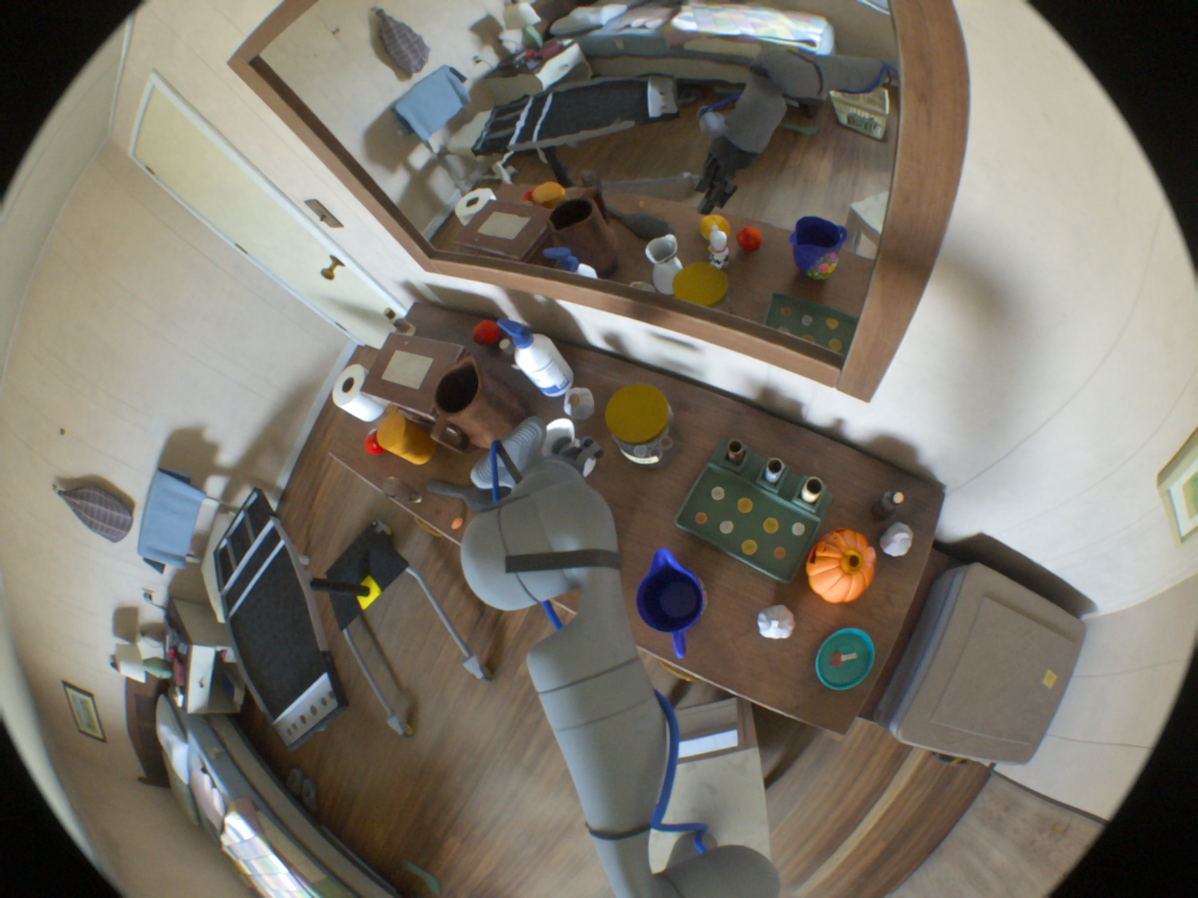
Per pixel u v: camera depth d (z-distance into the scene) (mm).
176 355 1402
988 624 613
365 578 1802
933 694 621
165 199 947
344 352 2334
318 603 1966
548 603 339
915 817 900
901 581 630
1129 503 197
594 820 221
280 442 2164
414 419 1011
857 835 980
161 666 1391
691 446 815
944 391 449
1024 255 196
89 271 673
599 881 1211
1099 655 333
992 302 276
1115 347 132
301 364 2117
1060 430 309
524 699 1557
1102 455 242
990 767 482
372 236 866
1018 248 197
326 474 2179
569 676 252
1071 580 511
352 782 1625
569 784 1403
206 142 545
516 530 288
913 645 790
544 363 813
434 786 1527
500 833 1388
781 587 697
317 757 1718
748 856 206
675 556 767
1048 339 239
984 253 238
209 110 395
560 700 250
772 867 191
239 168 681
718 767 710
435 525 922
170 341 1342
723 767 707
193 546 1760
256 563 1208
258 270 1648
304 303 1978
